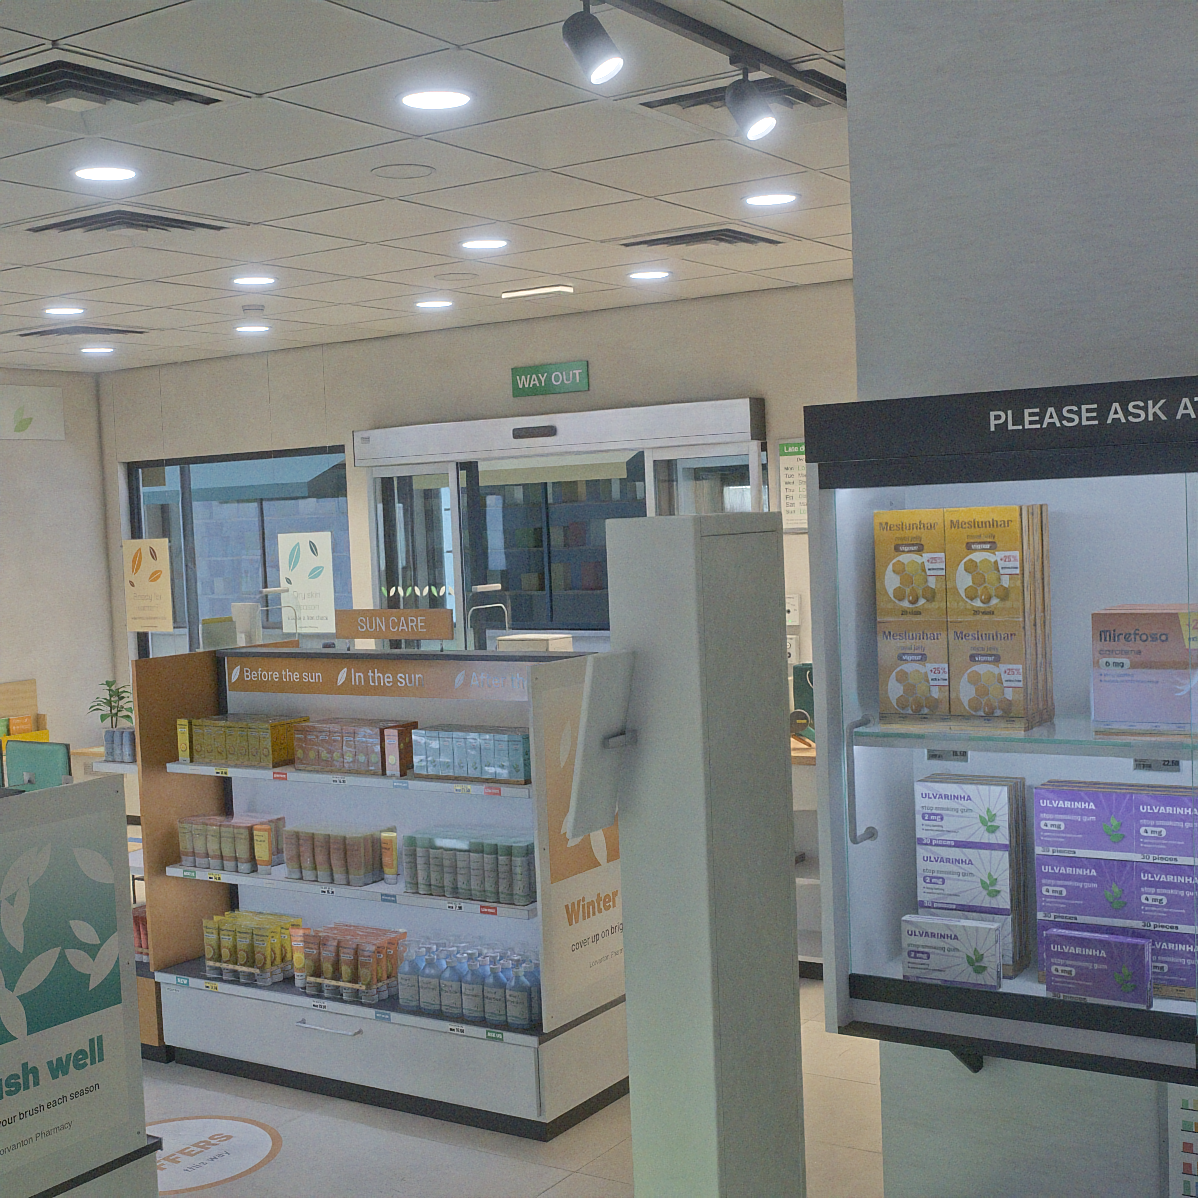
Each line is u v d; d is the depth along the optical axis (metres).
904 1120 2.132
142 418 10.681
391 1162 4.677
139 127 4.321
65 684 10.661
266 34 3.559
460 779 4.928
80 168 4.755
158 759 5.604
